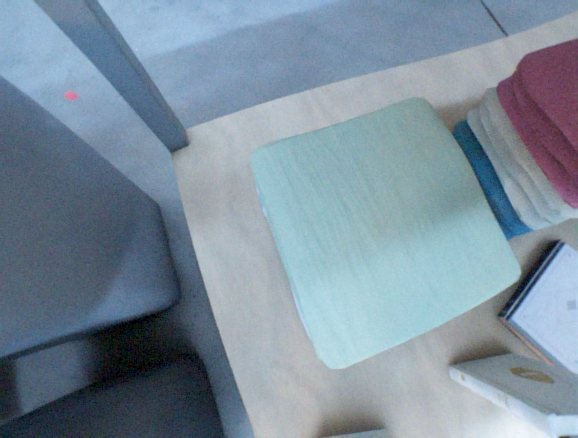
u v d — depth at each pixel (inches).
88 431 10.48
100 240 15.93
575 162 13.03
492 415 16.05
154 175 30.57
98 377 25.08
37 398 24.62
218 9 37.32
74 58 35.01
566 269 17.62
